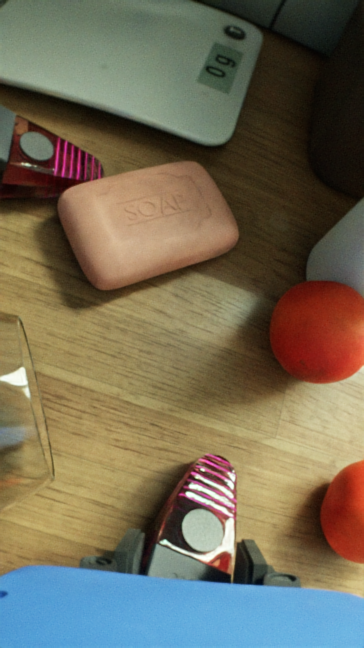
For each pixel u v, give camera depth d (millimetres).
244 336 245
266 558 221
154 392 225
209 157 267
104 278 209
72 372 217
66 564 197
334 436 246
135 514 210
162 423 223
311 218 277
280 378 245
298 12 294
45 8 246
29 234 226
